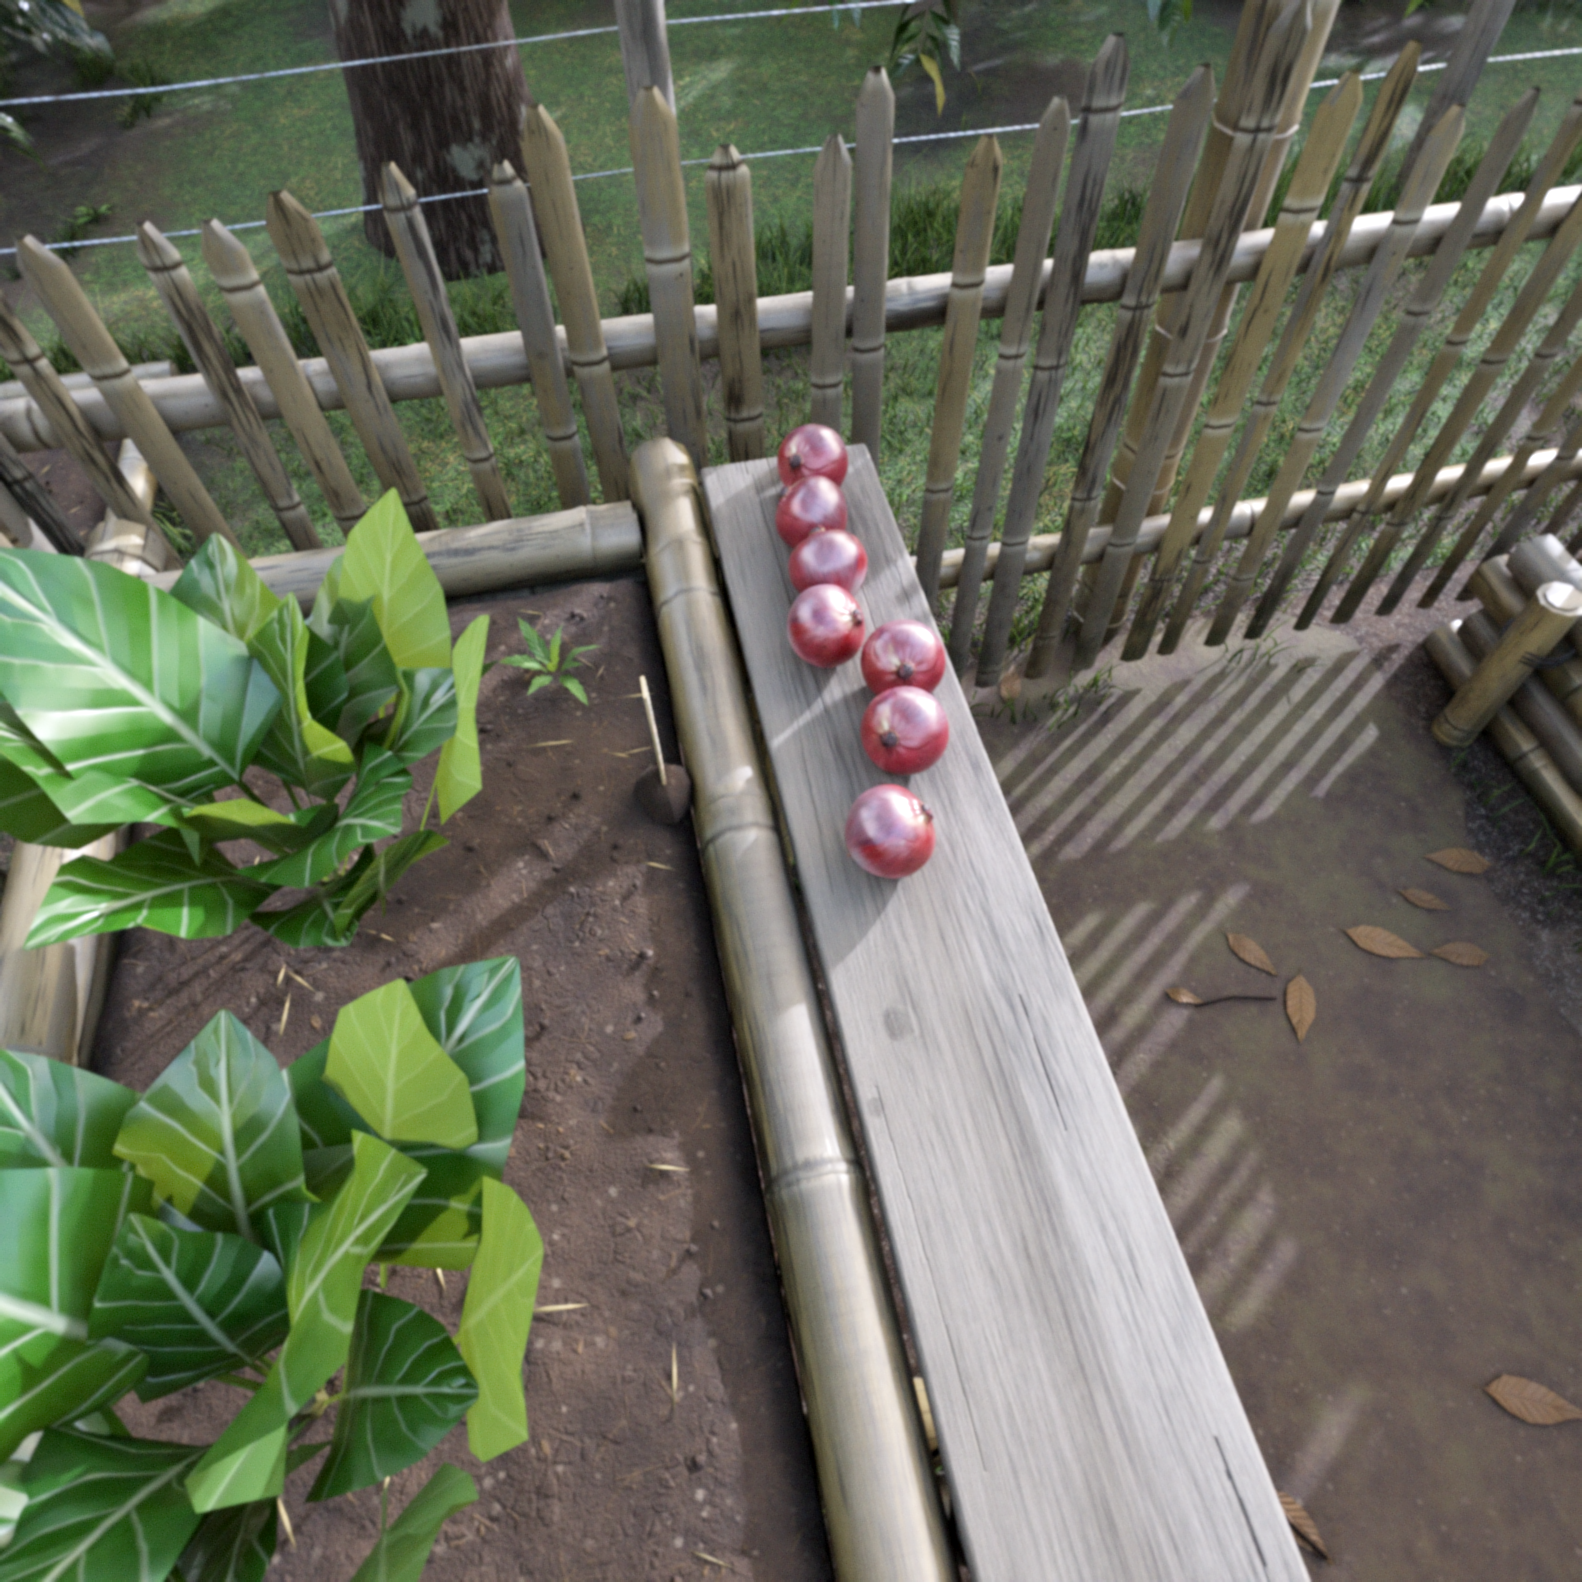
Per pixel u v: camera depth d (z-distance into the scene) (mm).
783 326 1264
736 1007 866
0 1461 561
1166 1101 1511
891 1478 664
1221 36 3461
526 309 1160
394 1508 691
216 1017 602
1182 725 1888
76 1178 586
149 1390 623
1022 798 1807
